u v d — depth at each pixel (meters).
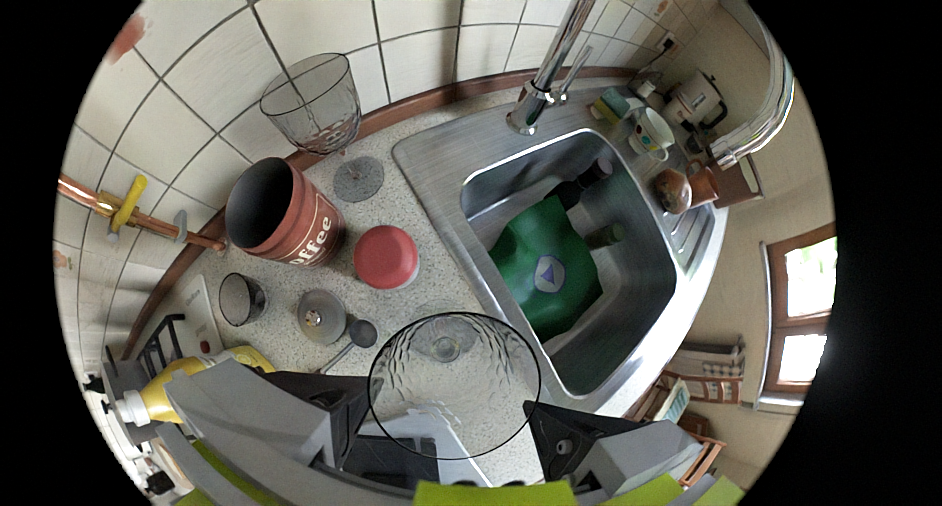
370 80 0.204
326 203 0.203
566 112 0.321
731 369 0.371
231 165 0.176
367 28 0.137
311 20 0.099
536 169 0.387
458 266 0.254
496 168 0.295
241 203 0.160
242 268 0.235
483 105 0.310
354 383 0.081
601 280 0.428
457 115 0.301
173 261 0.190
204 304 0.210
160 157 0.084
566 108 0.323
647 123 0.254
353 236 0.255
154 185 0.094
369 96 0.226
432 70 0.232
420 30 0.165
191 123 0.095
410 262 0.194
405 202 0.267
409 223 0.262
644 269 0.355
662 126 0.266
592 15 0.175
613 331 0.322
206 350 0.187
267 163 0.155
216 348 0.198
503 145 0.291
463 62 0.238
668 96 0.395
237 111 0.130
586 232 0.449
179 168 0.115
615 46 0.264
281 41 0.100
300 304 0.228
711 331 0.624
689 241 0.299
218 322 0.214
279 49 0.106
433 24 0.162
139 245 0.106
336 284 0.242
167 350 0.173
